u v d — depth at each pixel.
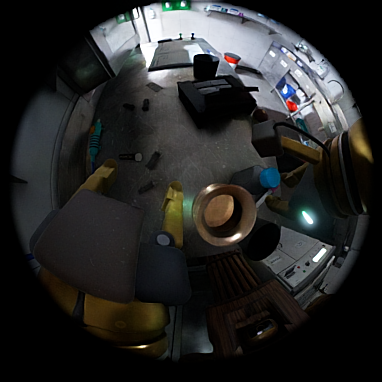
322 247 0.320
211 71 0.209
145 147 0.233
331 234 0.505
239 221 0.150
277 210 0.111
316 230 0.825
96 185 0.075
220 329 0.103
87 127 0.218
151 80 0.249
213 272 0.476
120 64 0.162
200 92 0.194
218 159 0.234
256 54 0.775
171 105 0.241
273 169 0.112
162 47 0.258
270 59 0.700
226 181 0.232
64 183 0.145
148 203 0.226
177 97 0.243
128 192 0.227
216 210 0.220
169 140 0.235
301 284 0.197
